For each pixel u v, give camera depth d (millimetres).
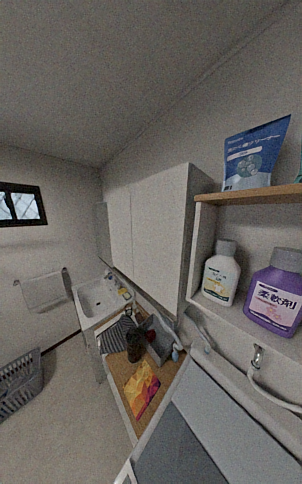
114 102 534
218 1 255
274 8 258
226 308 356
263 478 267
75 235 1306
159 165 661
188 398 421
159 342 797
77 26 298
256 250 387
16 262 1000
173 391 453
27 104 530
